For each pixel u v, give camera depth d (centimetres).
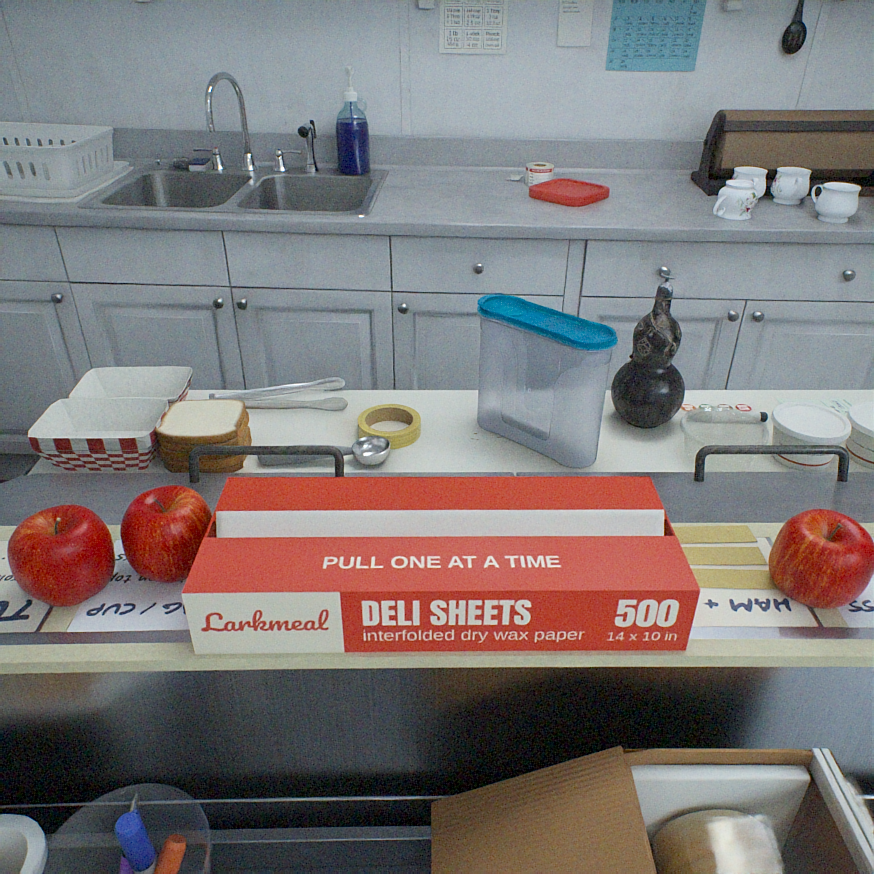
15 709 60.3
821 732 63.7
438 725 62.5
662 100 241.4
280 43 237.5
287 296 215.8
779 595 64.3
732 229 198.6
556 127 246.7
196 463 94.2
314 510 63.3
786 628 61.2
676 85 239.0
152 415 112.4
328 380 127.3
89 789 65.8
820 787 56.6
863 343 216.1
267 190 241.9
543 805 56.3
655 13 229.0
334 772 65.4
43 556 59.0
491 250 206.3
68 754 63.3
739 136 220.3
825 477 98.7
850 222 203.3
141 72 243.7
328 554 58.5
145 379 123.9
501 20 231.5
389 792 67.0
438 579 56.3
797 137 220.0
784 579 62.9
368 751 64.0
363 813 68.2
